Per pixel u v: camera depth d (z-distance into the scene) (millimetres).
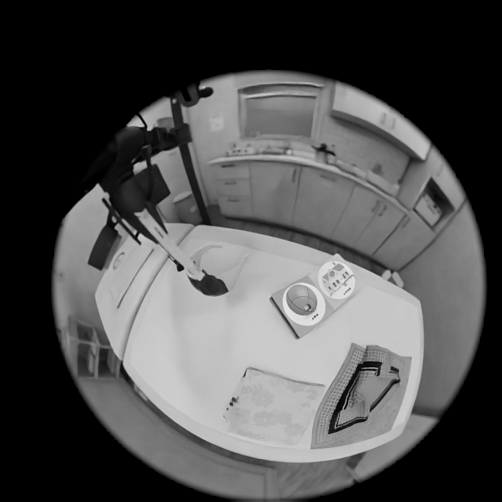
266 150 756
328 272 281
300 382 192
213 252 339
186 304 265
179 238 387
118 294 248
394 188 454
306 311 245
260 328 249
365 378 159
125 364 154
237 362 215
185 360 204
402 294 293
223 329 245
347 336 240
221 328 245
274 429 139
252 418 153
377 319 255
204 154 919
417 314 252
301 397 176
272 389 187
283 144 746
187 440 324
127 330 215
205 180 1353
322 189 829
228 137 702
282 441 121
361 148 457
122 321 216
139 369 164
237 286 291
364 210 804
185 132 131
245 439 123
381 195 583
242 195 1138
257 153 790
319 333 245
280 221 1339
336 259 285
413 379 140
